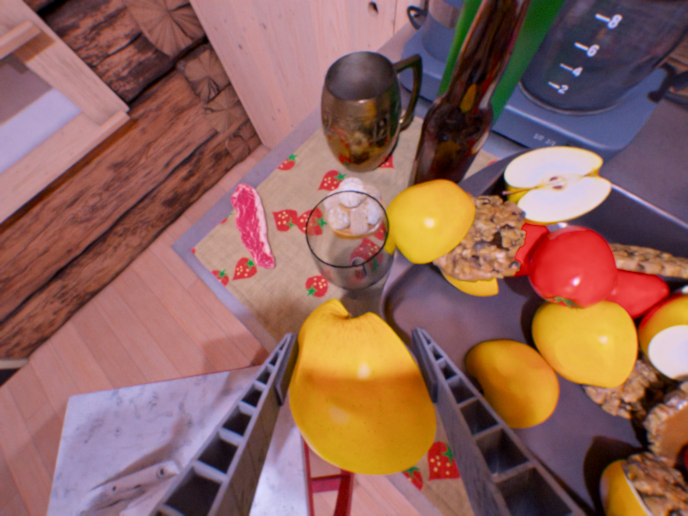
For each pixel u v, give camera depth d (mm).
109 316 1360
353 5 536
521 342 275
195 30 1020
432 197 213
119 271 1426
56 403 1242
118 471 409
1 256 1003
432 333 289
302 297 322
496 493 53
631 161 329
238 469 65
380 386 96
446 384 83
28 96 901
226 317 1278
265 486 379
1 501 1129
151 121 1116
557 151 254
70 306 1336
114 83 961
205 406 425
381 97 263
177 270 1400
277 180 387
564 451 241
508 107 326
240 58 1010
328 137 317
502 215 226
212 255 358
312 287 325
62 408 1230
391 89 266
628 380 240
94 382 1253
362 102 262
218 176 1540
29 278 1117
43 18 789
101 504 380
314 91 847
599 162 237
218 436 75
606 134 295
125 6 862
